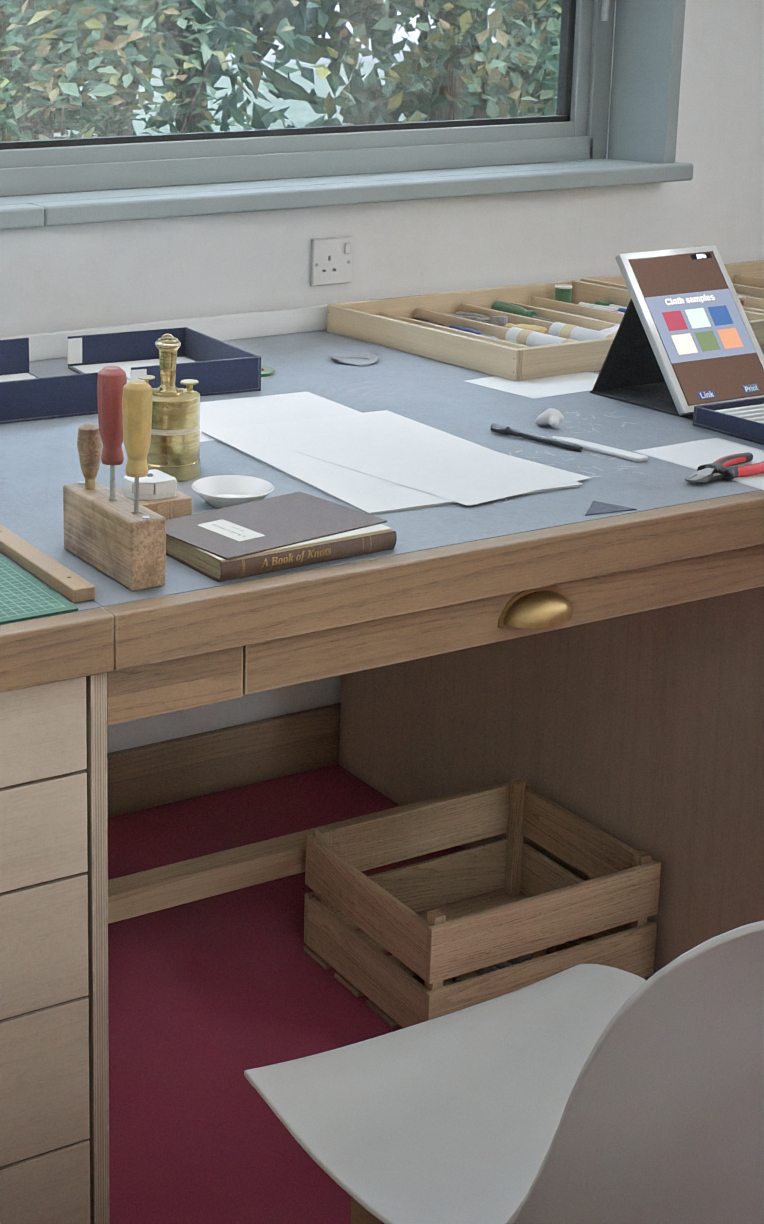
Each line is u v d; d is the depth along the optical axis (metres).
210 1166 2.053
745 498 1.882
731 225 3.367
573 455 2.082
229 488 1.925
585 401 2.376
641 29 3.235
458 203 3.067
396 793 2.998
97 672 1.549
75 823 1.610
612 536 1.795
